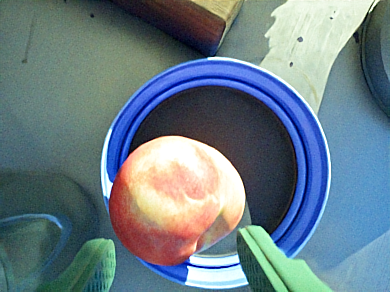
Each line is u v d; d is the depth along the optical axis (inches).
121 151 9.76
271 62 10.64
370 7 10.97
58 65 10.11
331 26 10.84
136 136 10.13
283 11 10.73
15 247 9.82
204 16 7.86
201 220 6.72
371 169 10.77
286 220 10.12
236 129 10.30
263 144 10.37
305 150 10.25
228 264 9.81
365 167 10.76
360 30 10.91
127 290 10.03
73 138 10.07
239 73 9.83
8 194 9.86
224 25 7.94
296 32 10.74
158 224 6.48
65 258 9.92
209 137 10.20
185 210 6.50
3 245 9.80
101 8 10.28
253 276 4.12
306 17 10.79
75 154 10.05
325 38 10.81
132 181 6.83
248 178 10.24
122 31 10.30
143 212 6.52
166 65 10.37
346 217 10.65
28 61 10.05
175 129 10.17
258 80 9.87
